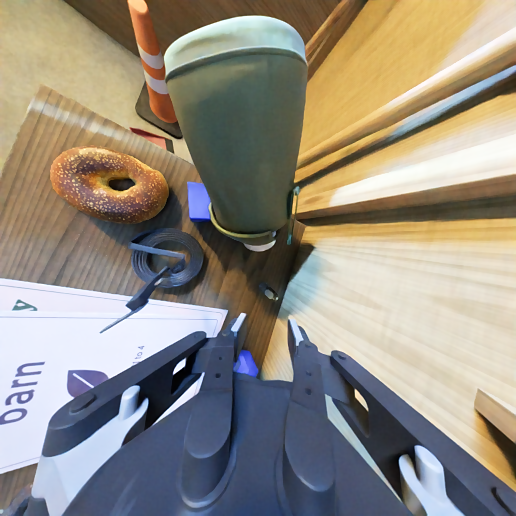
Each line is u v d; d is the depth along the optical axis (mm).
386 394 54
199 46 70
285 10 484
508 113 135
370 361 166
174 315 219
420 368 134
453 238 140
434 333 133
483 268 121
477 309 118
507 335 105
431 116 187
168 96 729
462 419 110
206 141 97
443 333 129
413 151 193
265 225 148
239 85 73
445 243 144
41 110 142
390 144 223
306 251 313
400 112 191
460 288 128
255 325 300
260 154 97
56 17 641
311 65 570
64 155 136
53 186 137
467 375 113
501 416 93
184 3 540
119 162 156
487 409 100
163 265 208
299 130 111
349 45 418
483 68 138
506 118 135
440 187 135
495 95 145
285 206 150
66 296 163
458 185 126
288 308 307
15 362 150
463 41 182
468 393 111
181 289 223
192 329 234
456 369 118
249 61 69
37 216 148
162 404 61
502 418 92
